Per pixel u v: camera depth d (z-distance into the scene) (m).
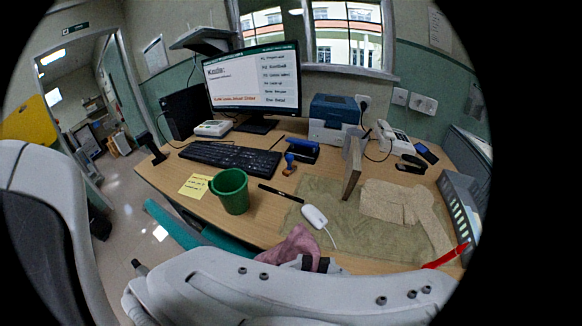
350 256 0.205
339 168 0.411
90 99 2.672
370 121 0.586
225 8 0.566
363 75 0.483
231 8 0.582
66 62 1.302
